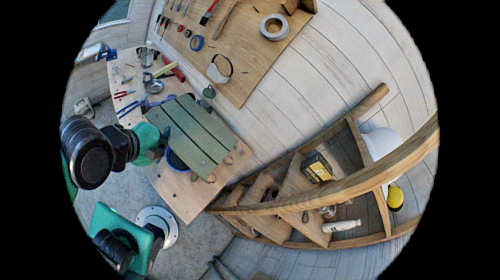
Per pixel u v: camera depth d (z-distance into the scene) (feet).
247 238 3.000
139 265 0.455
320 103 1.603
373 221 0.939
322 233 1.284
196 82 2.731
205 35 1.859
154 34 2.699
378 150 0.767
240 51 1.749
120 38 1.948
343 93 1.339
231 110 2.584
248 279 1.536
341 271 0.667
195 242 2.991
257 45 1.567
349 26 0.800
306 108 1.762
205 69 2.301
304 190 1.585
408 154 0.285
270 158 2.665
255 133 2.547
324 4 0.786
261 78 1.847
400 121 0.885
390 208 0.669
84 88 1.574
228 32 1.640
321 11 0.880
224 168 2.210
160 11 2.007
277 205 1.171
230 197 3.191
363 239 0.782
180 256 2.379
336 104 1.470
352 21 0.728
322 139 1.696
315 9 0.826
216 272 1.987
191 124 1.509
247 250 2.631
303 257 1.420
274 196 2.261
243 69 1.901
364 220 1.110
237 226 2.781
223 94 2.390
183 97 1.660
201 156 1.362
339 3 0.658
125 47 2.497
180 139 1.318
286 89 1.786
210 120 1.718
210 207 3.759
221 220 3.502
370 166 0.551
